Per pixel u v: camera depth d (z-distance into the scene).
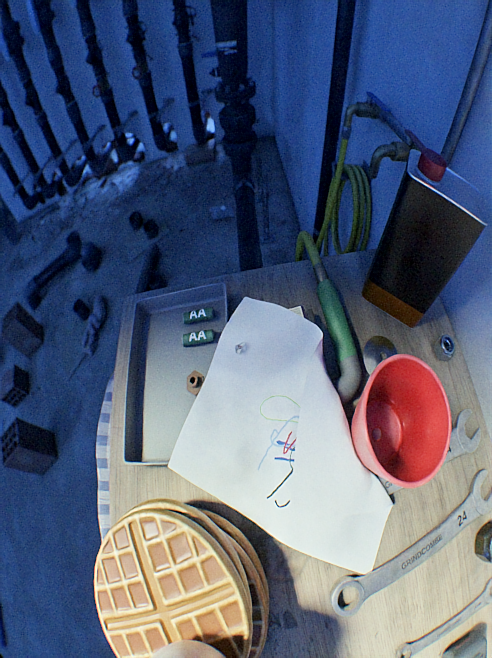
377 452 0.248
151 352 0.306
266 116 2.119
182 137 2.044
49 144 1.306
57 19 0.791
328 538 0.199
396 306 0.329
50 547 0.528
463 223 0.196
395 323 0.342
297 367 0.270
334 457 0.233
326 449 0.237
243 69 0.868
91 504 0.720
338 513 0.209
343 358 0.289
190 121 1.955
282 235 1.567
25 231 1.694
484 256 0.273
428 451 0.191
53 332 1.142
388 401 0.274
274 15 1.410
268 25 1.500
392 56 0.381
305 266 0.390
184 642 0.088
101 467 0.250
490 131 0.217
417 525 0.205
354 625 0.152
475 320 0.302
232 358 0.251
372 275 0.324
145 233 1.501
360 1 0.418
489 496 0.198
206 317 0.326
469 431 0.255
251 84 0.933
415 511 0.214
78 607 0.423
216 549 0.150
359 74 0.530
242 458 0.231
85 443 0.861
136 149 1.923
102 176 2.034
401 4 0.298
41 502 0.630
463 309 0.329
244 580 0.151
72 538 0.602
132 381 0.269
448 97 0.276
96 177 1.989
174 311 0.340
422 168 0.203
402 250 0.266
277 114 1.918
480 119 0.228
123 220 1.654
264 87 1.903
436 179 0.198
